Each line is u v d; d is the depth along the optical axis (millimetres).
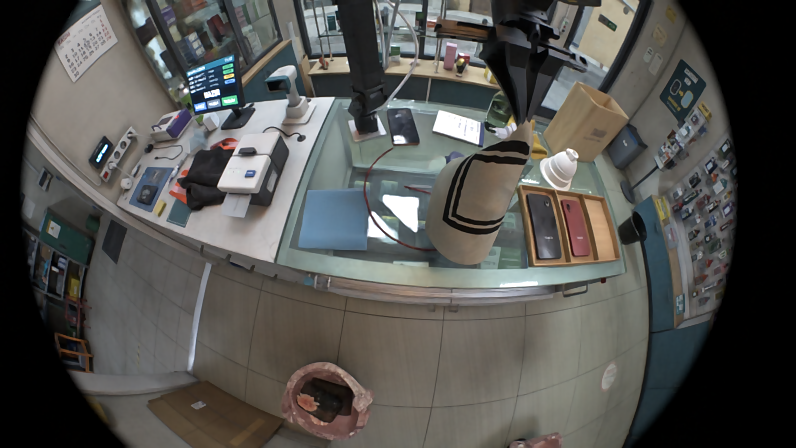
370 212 435
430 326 1095
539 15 101
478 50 2729
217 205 461
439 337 1056
